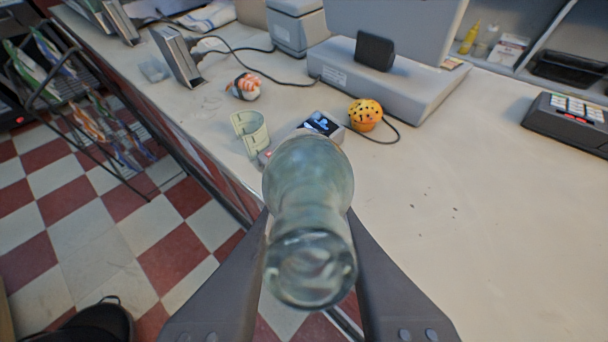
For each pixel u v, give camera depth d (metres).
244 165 0.430
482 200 0.371
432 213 0.359
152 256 1.231
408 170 0.413
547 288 0.291
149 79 0.617
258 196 0.388
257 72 0.637
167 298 1.104
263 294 1.103
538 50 1.380
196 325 0.088
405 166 0.418
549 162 0.415
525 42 1.306
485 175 0.401
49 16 1.627
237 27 0.835
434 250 0.324
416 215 0.358
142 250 1.252
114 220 1.369
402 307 0.094
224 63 0.673
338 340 0.986
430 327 0.088
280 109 0.532
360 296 0.109
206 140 0.475
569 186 0.383
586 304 0.280
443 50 0.386
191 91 0.587
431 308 0.094
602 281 0.295
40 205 1.449
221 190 1.079
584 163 0.411
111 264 1.211
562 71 1.228
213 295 0.099
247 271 0.109
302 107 0.534
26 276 1.186
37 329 1.042
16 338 1.024
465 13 1.504
